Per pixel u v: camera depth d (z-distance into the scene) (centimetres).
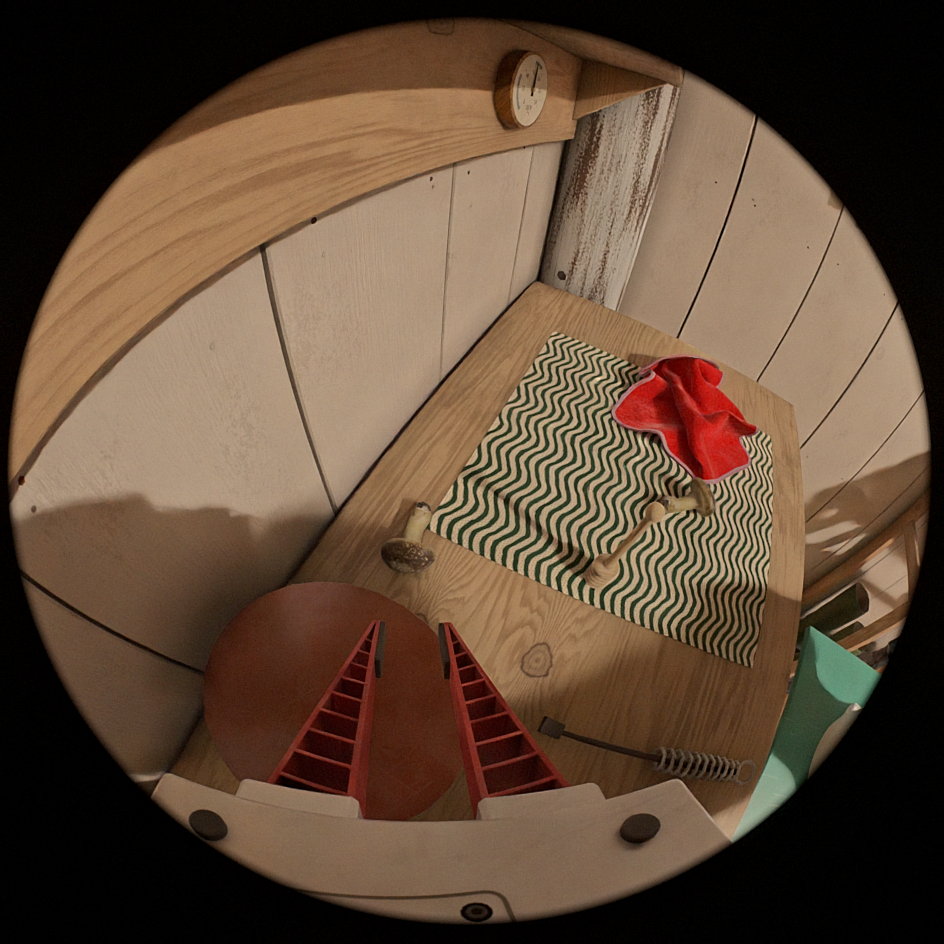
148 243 8.1
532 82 19.7
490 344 47.3
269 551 26.9
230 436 19.1
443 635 15.2
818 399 57.0
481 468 37.1
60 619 9.9
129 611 14.8
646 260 59.0
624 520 35.2
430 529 33.4
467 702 10.4
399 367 33.9
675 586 31.8
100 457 11.4
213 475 18.9
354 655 12.8
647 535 34.5
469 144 21.1
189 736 20.9
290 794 5.5
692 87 29.9
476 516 34.4
